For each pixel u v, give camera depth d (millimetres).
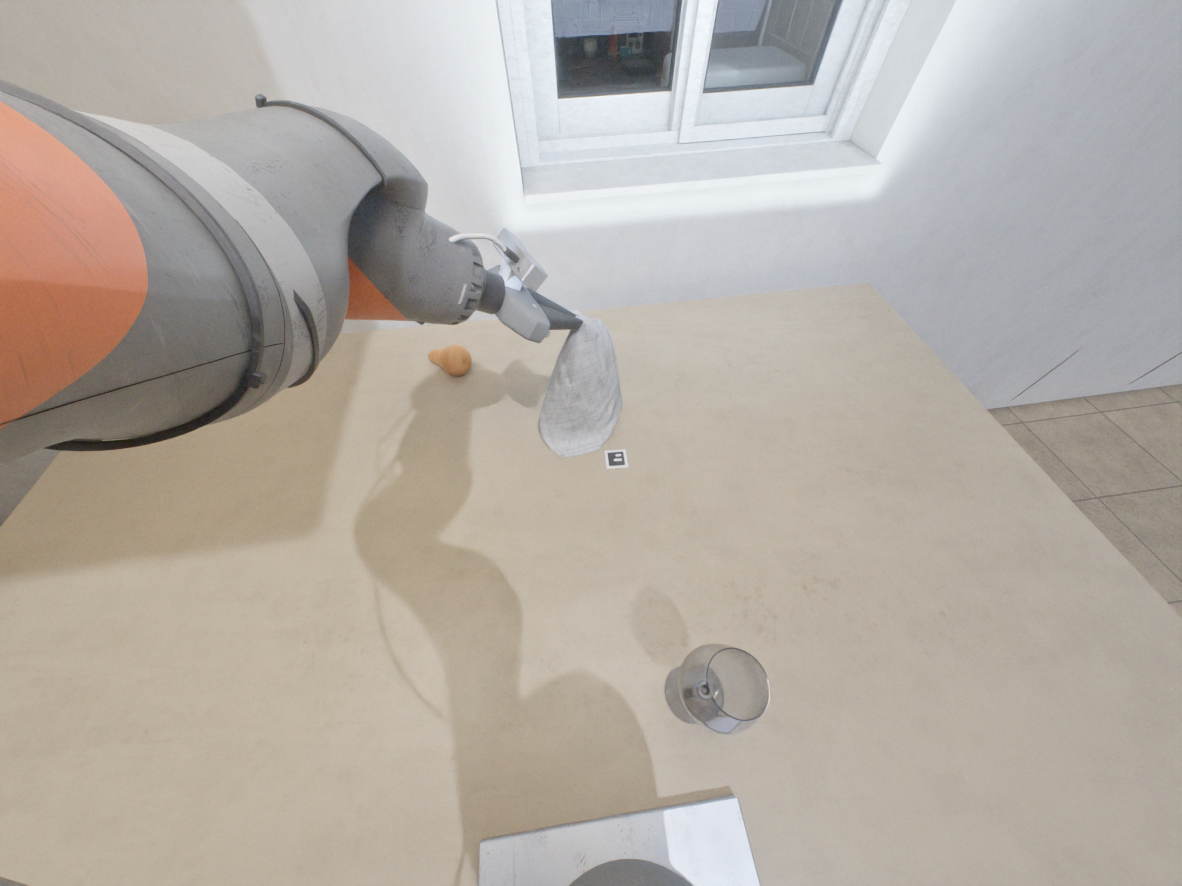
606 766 498
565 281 1018
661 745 509
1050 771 490
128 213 119
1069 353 1614
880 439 776
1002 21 723
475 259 408
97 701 550
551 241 927
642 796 482
